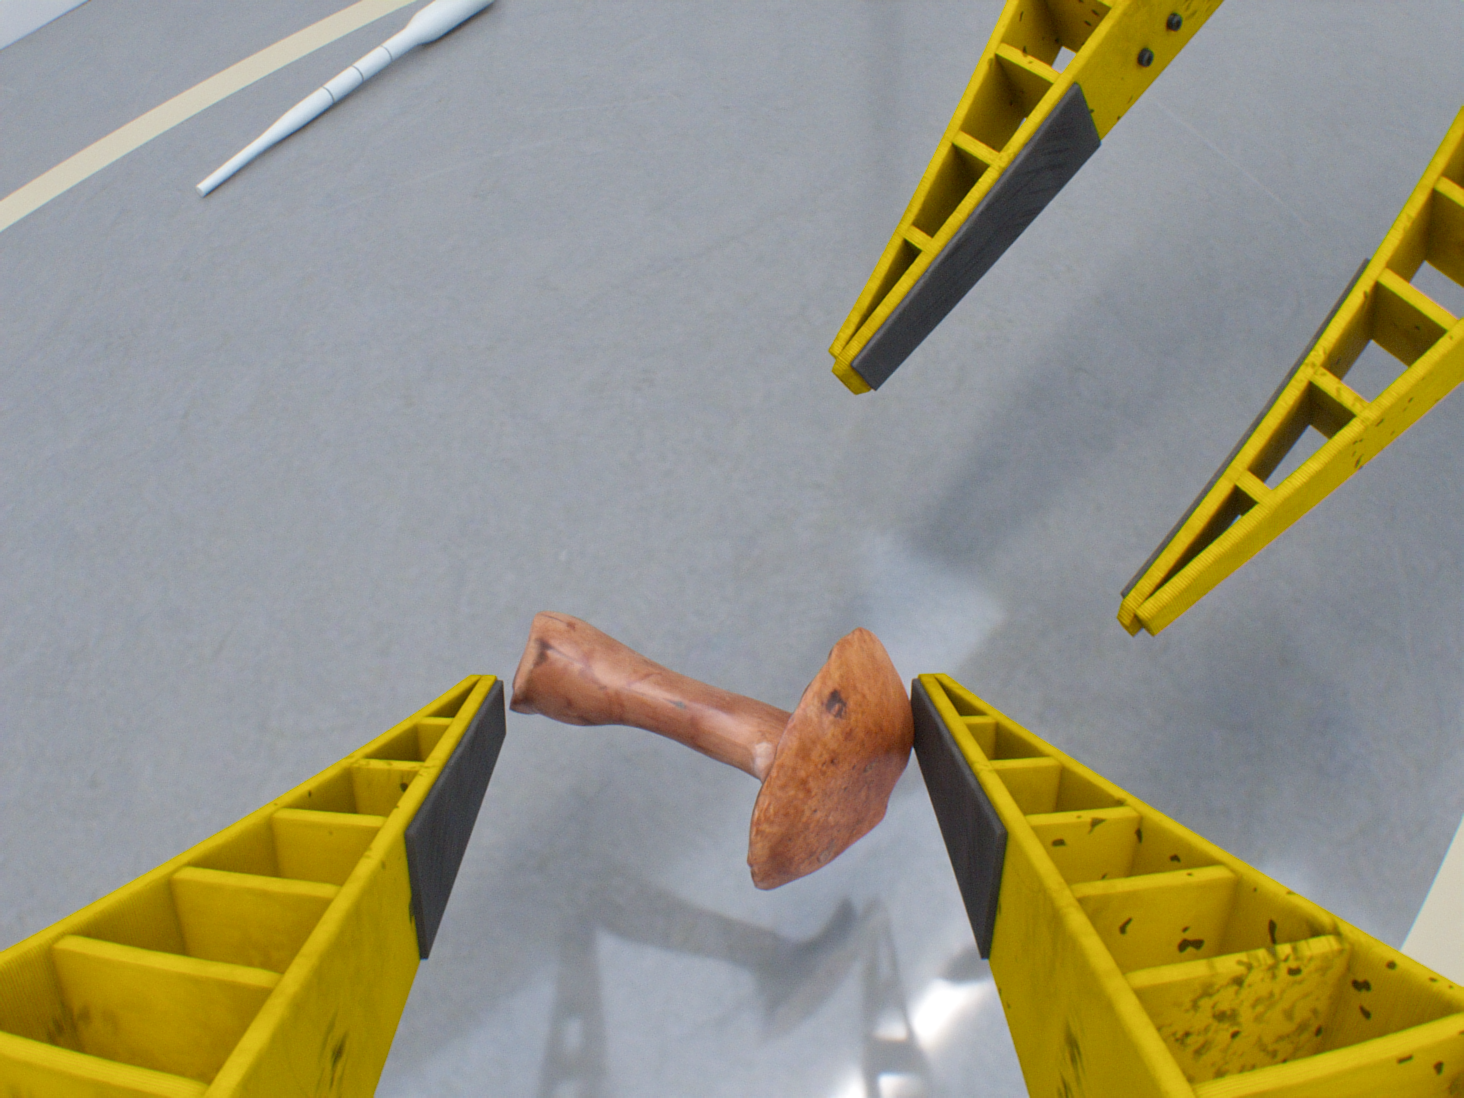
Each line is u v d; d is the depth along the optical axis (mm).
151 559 253
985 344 277
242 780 212
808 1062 166
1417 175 317
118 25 486
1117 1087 67
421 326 301
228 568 250
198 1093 62
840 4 412
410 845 109
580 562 243
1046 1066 84
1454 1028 56
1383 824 176
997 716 139
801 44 391
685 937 184
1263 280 285
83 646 237
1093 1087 72
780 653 223
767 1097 162
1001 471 249
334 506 260
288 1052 72
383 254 326
